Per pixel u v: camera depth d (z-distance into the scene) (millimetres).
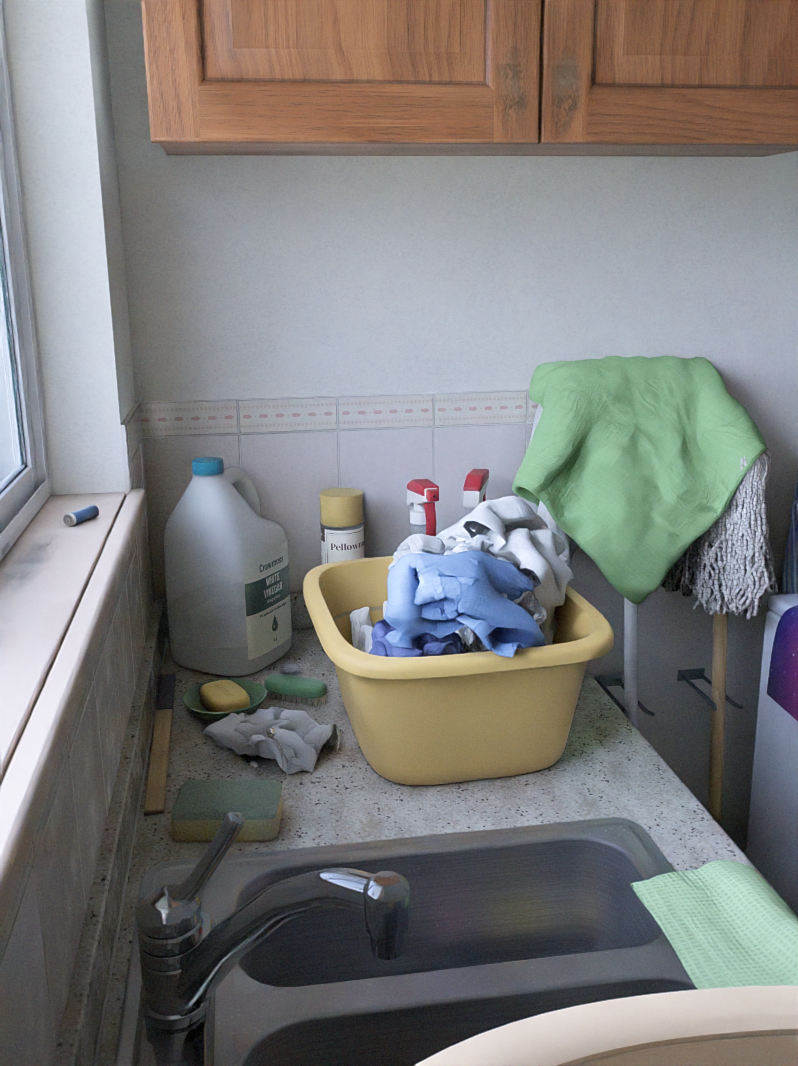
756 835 1721
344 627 1412
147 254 1494
